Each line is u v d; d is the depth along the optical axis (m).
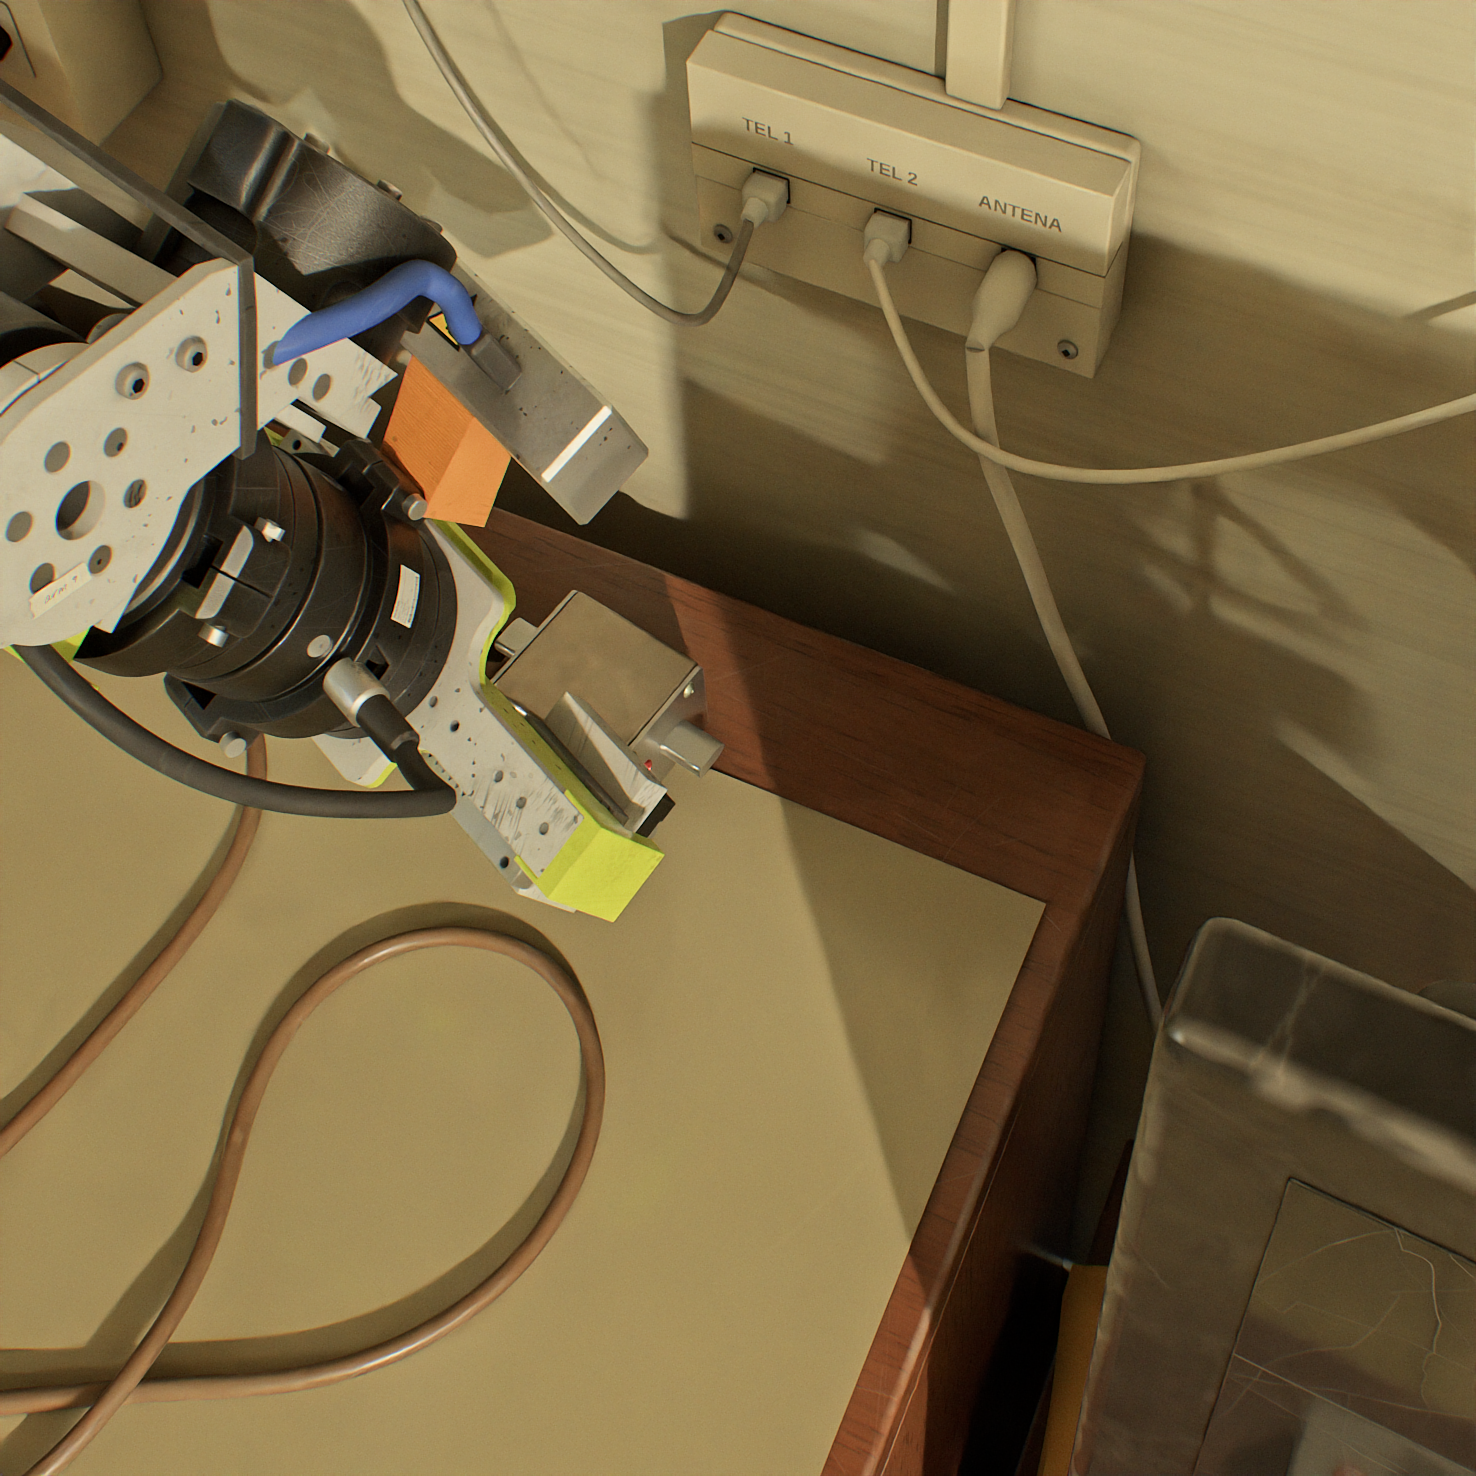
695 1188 0.575
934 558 0.695
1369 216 0.527
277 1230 0.569
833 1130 0.585
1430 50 0.488
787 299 0.636
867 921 0.623
